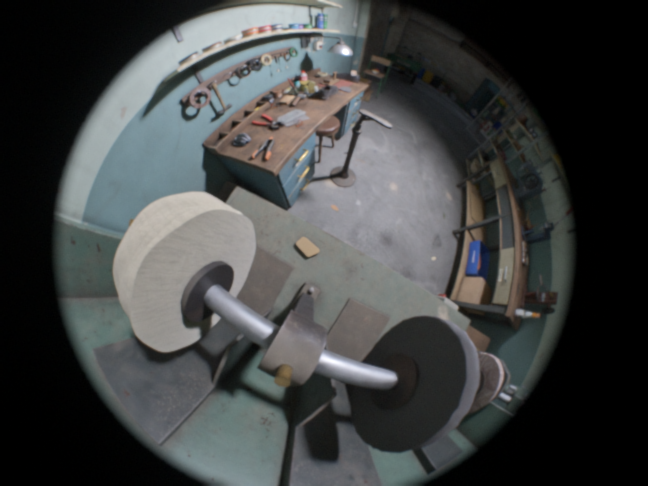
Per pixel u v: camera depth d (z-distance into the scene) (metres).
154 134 0.263
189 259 0.090
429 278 1.136
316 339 0.109
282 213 0.384
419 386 0.080
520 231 0.331
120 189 0.227
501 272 0.446
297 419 0.132
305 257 0.367
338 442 0.090
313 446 0.077
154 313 0.061
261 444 0.066
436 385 0.064
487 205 1.021
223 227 0.117
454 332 0.089
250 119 0.651
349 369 0.110
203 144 0.579
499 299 0.393
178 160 0.493
